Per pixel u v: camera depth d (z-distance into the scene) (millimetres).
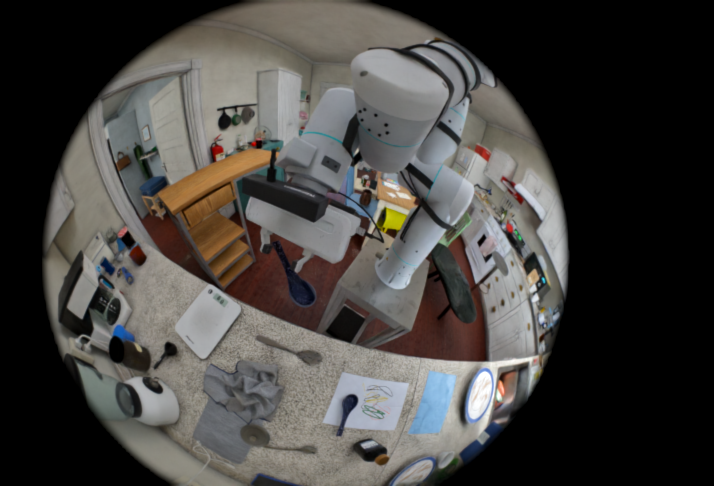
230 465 148
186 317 436
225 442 210
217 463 142
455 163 2329
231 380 336
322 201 179
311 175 216
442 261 1320
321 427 280
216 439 209
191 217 861
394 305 492
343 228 237
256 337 442
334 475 152
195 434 199
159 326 408
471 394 228
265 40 751
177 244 1849
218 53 540
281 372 385
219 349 406
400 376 366
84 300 161
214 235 1310
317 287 1590
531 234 651
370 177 3394
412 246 408
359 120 152
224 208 2020
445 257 1361
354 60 68
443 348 1137
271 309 1425
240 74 1015
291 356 417
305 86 2371
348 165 234
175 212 745
